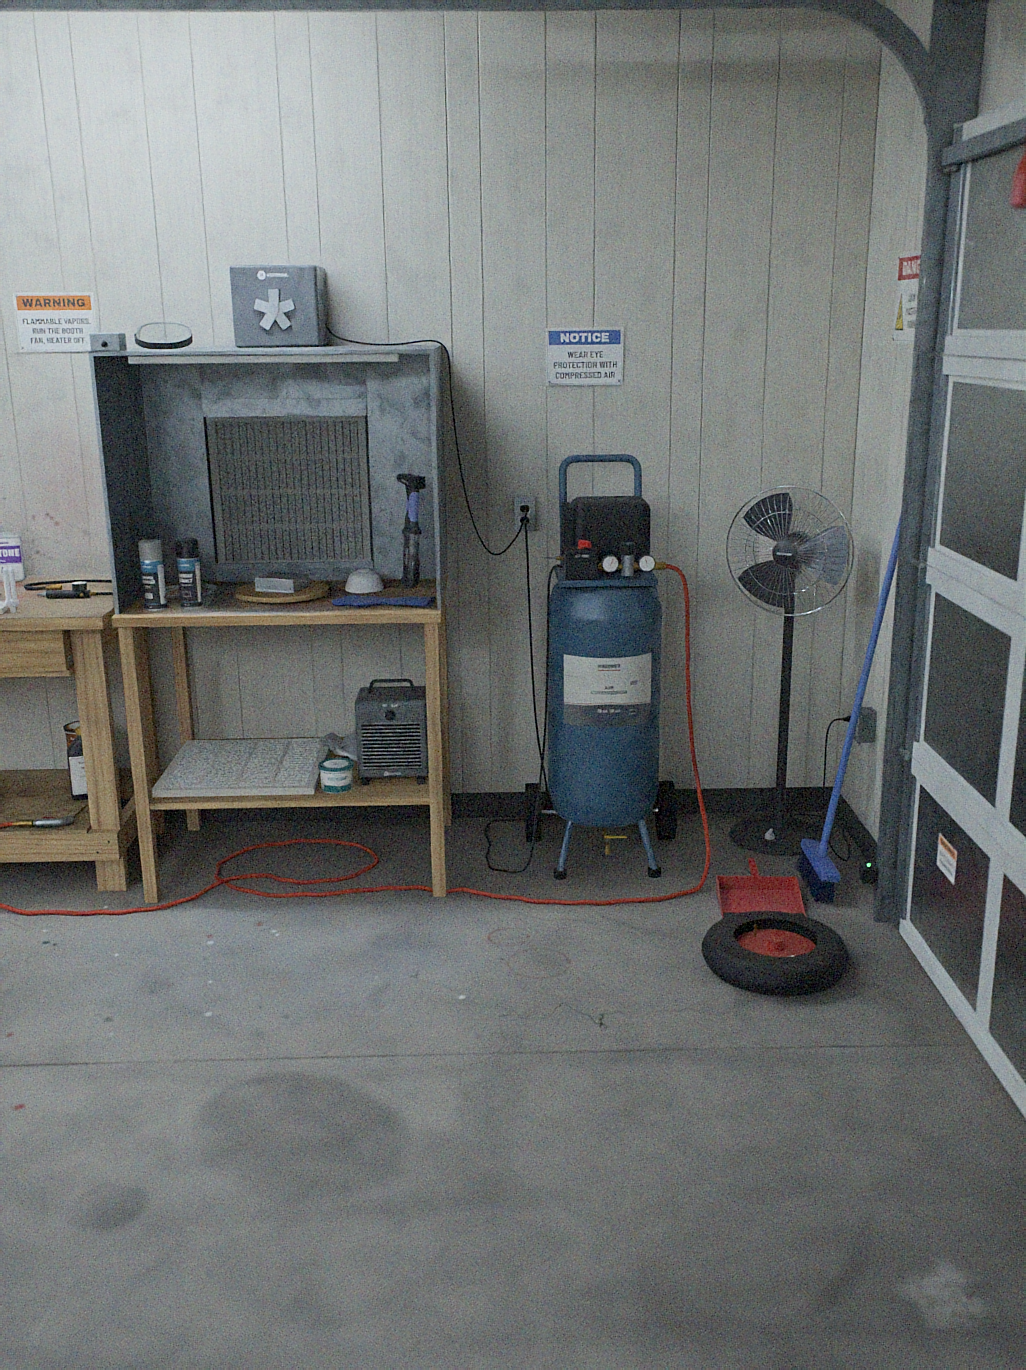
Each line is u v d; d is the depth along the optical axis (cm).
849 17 313.2
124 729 449.9
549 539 434.9
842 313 417.0
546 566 437.4
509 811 460.9
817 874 393.2
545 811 437.7
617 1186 264.5
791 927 368.2
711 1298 234.4
